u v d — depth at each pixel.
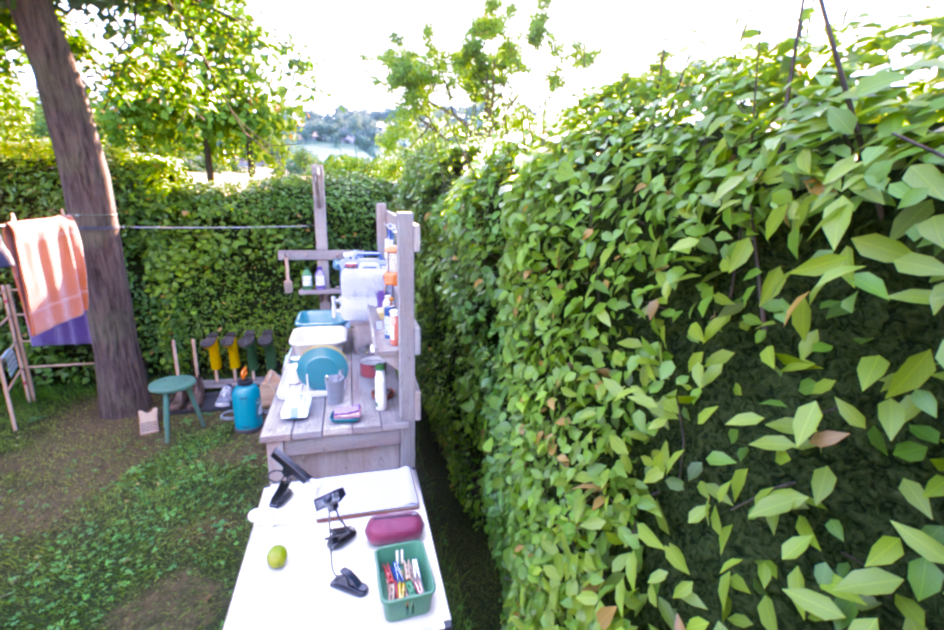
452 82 22.807
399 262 1.794
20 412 3.748
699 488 0.738
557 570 0.964
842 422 0.686
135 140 48.590
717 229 0.895
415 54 20.139
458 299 2.001
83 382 4.270
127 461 3.150
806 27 0.963
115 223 3.528
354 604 1.271
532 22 20.379
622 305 0.967
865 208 0.658
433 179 3.380
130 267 4.216
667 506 0.907
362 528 1.553
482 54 19.776
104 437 3.442
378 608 1.260
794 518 0.720
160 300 4.259
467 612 2.075
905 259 0.489
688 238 0.768
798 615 0.674
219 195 4.306
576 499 0.947
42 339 3.868
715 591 0.764
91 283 3.463
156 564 2.306
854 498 0.675
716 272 0.877
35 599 2.113
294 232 4.506
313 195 4.043
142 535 2.460
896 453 0.570
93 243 3.413
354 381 2.360
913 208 0.570
